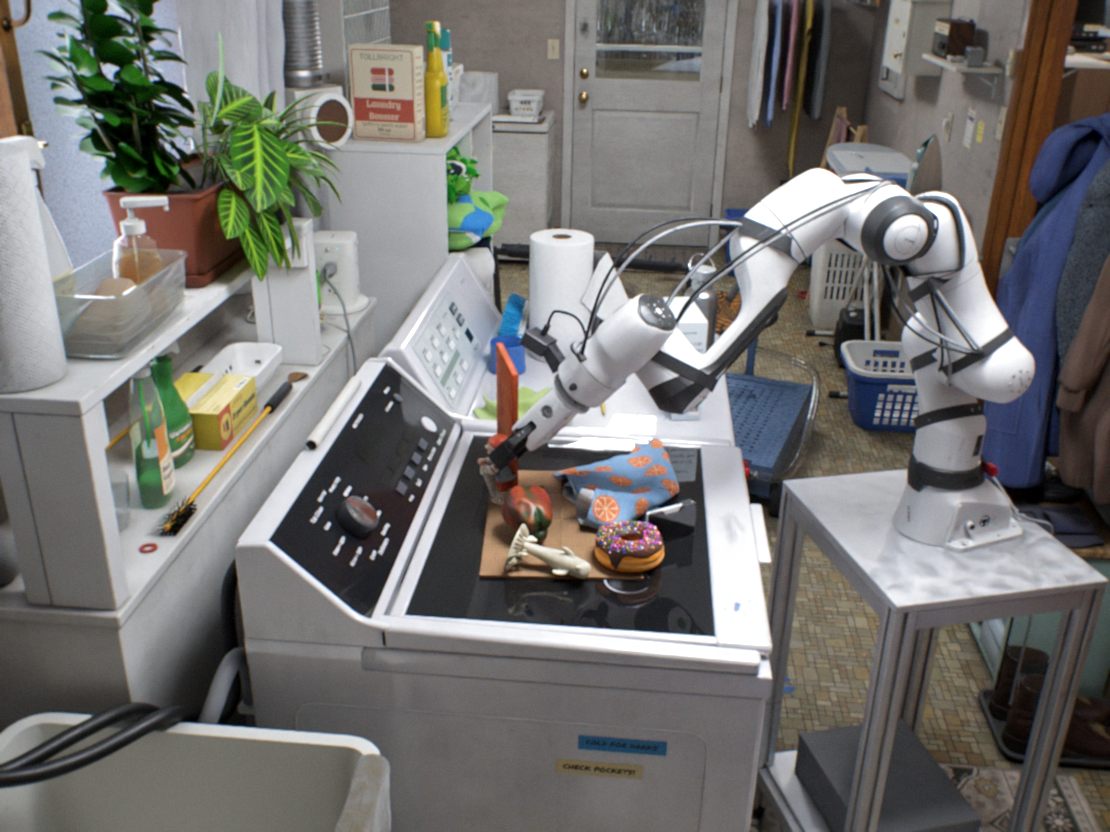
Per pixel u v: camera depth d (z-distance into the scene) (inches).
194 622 64.56
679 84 255.51
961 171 170.86
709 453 75.66
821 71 231.84
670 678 54.67
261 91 87.09
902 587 68.46
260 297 84.40
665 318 60.29
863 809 73.45
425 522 68.71
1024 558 71.99
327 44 109.01
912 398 166.29
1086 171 101.33
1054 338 103.14
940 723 106.08
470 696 56.36
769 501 147.93
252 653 56.56
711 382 62.75
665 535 64.34
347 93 111.05
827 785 84.80
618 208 269.68
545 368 94.32
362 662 56.11
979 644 116.38
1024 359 66.01
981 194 159.96
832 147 204.86
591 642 54.71
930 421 71.32
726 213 245.27
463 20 254.18
